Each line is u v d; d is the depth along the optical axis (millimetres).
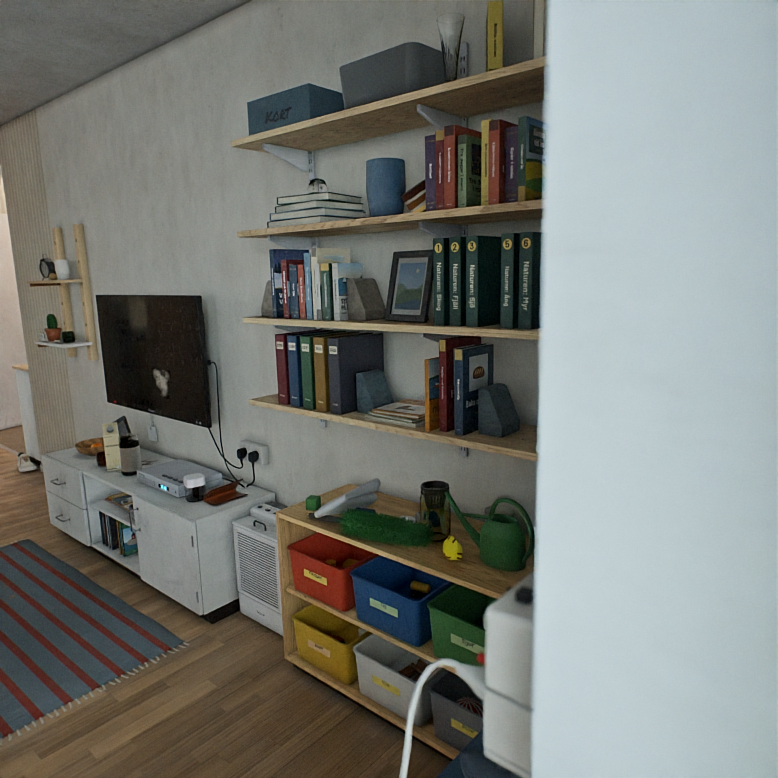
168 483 2624
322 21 2065
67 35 2559
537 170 1465
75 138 3359
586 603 306
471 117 1755
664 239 255
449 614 1628
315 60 2114
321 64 2098
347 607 1931
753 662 259
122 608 2591
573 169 276
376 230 1954
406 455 2124
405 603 1730
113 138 3092
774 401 238
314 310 1979
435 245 1619
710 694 272
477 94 1527
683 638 276
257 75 2318
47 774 1732
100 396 3666
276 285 2074
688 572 270
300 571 2035
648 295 263
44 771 1742
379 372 1996
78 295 3647
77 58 2825
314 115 1850
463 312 1610
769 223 230
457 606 1788
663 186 252
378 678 1860
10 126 3913
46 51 2731
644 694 293
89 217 3397
